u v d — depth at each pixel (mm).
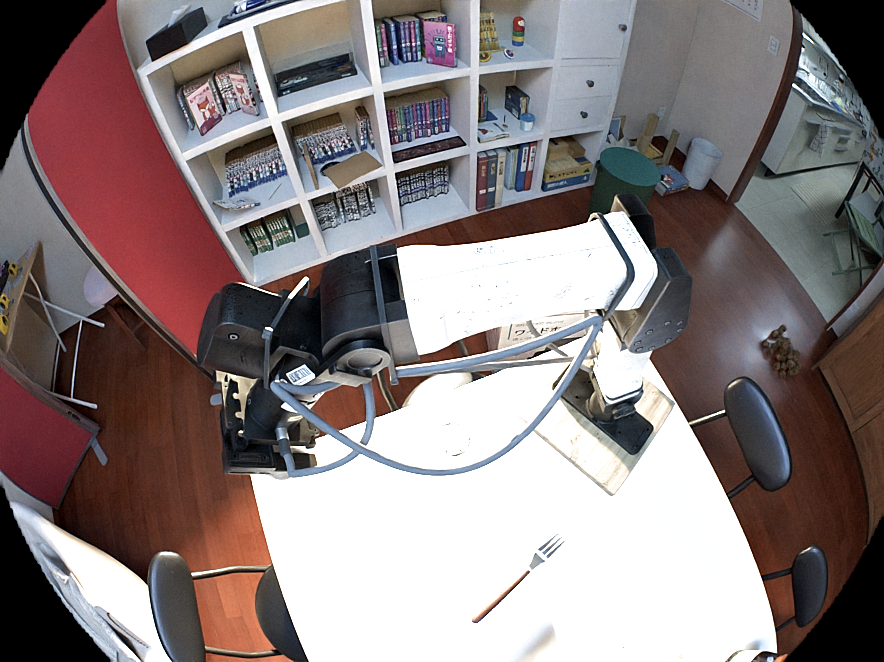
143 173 854
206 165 1343
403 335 258
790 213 2032
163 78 926
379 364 270
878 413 926
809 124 1665
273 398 311
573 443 638
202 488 1254
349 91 1186
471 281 258
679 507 577
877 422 930
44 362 1398
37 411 950
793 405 1333
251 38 877
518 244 272
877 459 894
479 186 1764
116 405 1425
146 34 816
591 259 262
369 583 540
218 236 1382
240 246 1619
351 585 537
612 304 282
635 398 536
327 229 1877
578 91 1500
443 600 525
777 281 1706
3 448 690
